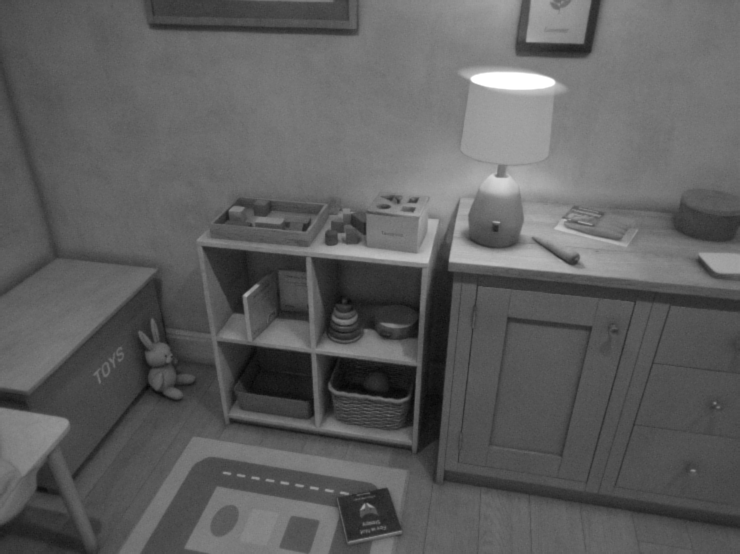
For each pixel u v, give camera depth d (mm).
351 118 1769
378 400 1897
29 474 1303
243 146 1886
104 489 1823
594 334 1468
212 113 1852
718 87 1530
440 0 1563
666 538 1676
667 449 1595
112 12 1759
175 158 1957
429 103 1700
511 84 1441
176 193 2023
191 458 1923
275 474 1865
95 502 1781
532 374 1574
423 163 1792
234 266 1968
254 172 1923
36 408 1640
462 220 1644
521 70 1607
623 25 1505
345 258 1638
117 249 2194
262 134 1852
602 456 1653
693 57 1509
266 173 1916
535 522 1721
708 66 1512
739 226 1611
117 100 1896
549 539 1672
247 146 1883
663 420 1552
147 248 2164
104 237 2179
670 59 1521
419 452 1957
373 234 1650
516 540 1669
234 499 1781
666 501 1686
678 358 1453
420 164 1795
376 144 1793
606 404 1564
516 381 1596
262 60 1738
